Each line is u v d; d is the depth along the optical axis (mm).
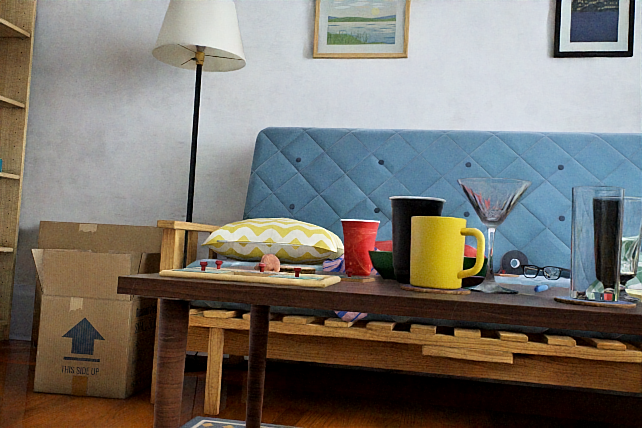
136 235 2812
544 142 2439
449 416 2023
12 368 2383
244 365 2673
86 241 2855
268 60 2908
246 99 2915
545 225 2319
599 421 2079
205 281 856
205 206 2918
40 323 2063
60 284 2056
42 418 1764
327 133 2610
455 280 900
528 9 2706
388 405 2120
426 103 2760
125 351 2023
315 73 2862
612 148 2387
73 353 2043
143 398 2036
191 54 2832
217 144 2927
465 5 2756
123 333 2028
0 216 3034
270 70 2903
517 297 902
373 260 1190
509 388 2514
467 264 1194
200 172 2934
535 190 2374
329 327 1825
